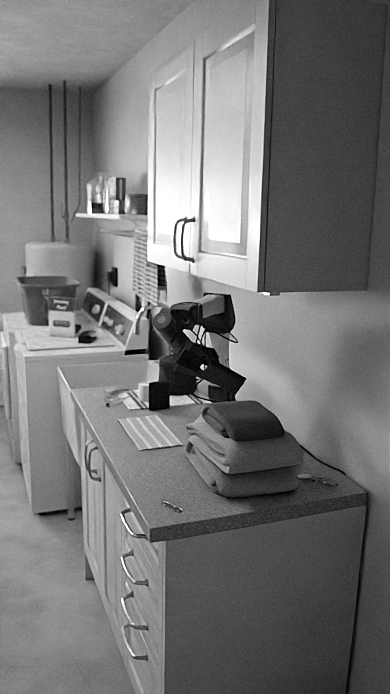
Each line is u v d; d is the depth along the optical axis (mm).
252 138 1462
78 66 3916
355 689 1743
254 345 2275
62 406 3009
